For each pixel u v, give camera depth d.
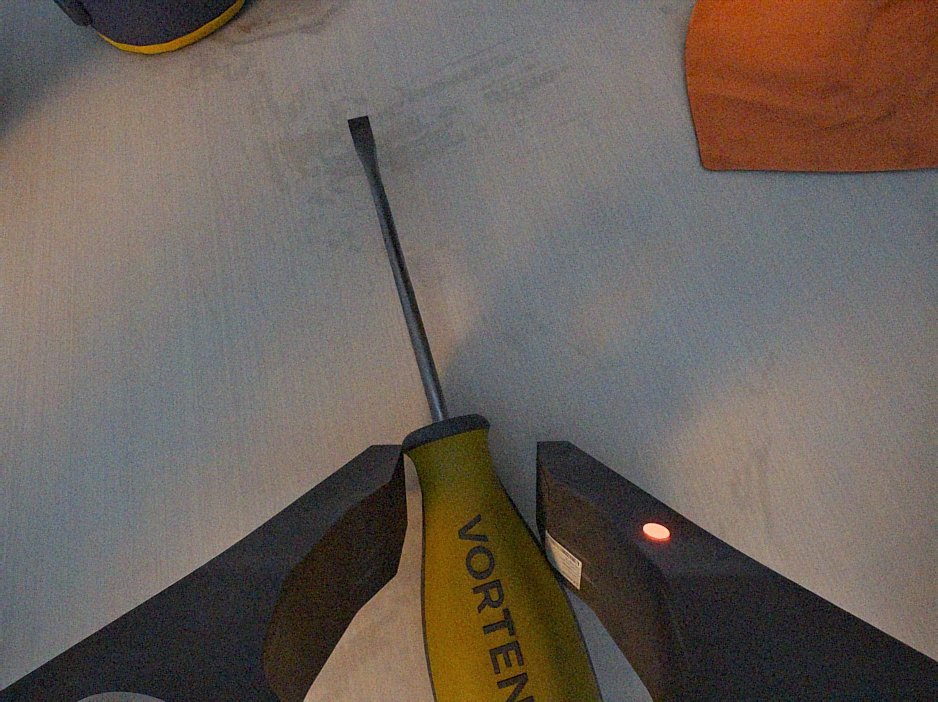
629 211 0.160
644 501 0.085
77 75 0.182
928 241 0.155
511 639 0.086
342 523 0.084
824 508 0.127
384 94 0.178
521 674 0.084
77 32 0.190
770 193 0.162
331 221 0.159
